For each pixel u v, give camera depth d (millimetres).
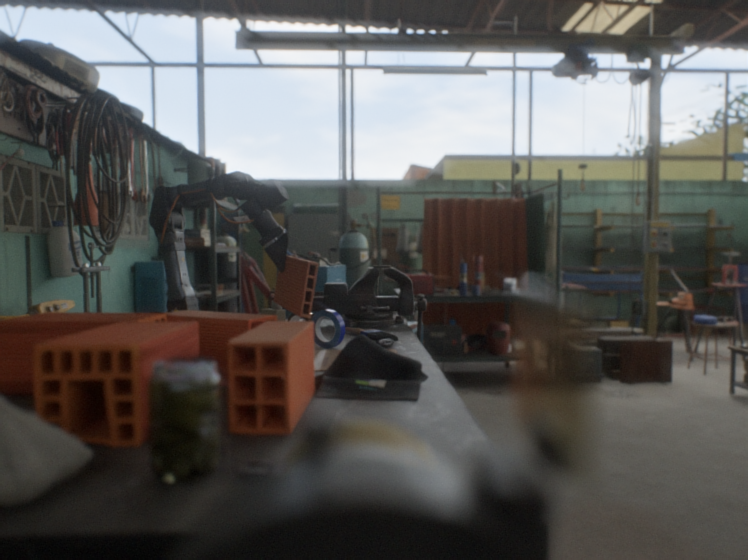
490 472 271
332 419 266
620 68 8466
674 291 8233
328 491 254
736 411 4438
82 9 8571
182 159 4746
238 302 5069
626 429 3993
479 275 5584
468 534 246
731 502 2827
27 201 2557
